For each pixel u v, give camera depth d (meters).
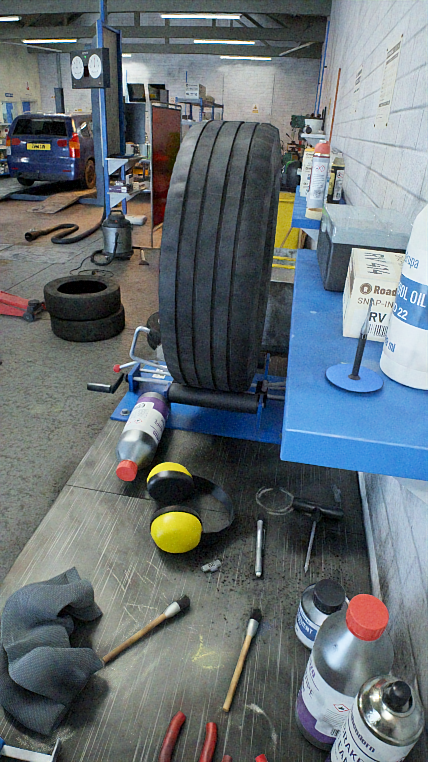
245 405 1.061
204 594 0.719
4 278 4.706
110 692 0.582
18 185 9.919
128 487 0.923
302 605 0.641
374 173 1.272
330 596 0.616
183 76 13.598
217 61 13.245
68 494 0.896
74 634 0.649
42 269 5.027
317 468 1.001
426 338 0.359
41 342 3.419
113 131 6.759
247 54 12.564
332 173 1.701
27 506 1.985
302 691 0.533
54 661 0.553
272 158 0.800
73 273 4.940
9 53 12.653
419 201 0.770
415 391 0.380
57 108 12.105
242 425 1.117
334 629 0.472
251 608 0.700
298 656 0.636
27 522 1.906
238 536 0.826
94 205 8.741
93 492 0.905
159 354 1.448
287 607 0.704
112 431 1.084
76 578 0.714
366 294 0.447
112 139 6.767
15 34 10.964
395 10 1.188
